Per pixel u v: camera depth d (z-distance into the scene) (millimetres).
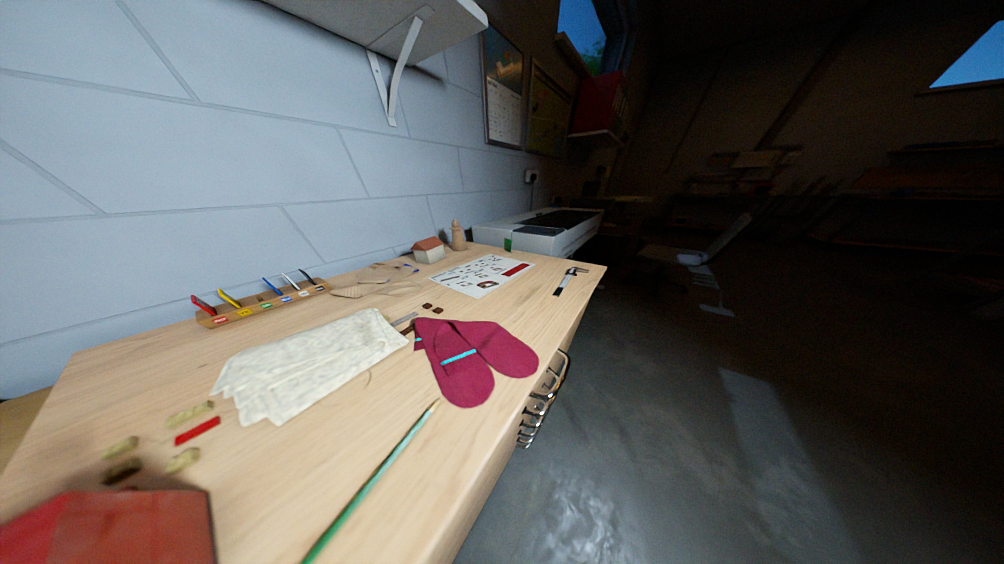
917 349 1181
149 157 346
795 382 1003
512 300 468
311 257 580
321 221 566
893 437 786
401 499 175
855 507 621
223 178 412
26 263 305
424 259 678
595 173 2595
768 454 744
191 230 406
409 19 413
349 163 564
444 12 400
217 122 383
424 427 227
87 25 278
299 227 534
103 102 303
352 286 512
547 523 602
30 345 329
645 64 2457
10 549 102
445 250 827
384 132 601
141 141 336
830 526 588
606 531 586
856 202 2817
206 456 206
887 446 760
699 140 3247
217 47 355
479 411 242
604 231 1531
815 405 901
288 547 153
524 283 546
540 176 1469
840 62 2338
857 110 2446
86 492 127
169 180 368
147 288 393
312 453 207
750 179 3202
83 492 126
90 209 325
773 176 3053
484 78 782
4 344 314
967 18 1922
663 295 1779
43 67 269
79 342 361
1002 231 1513
